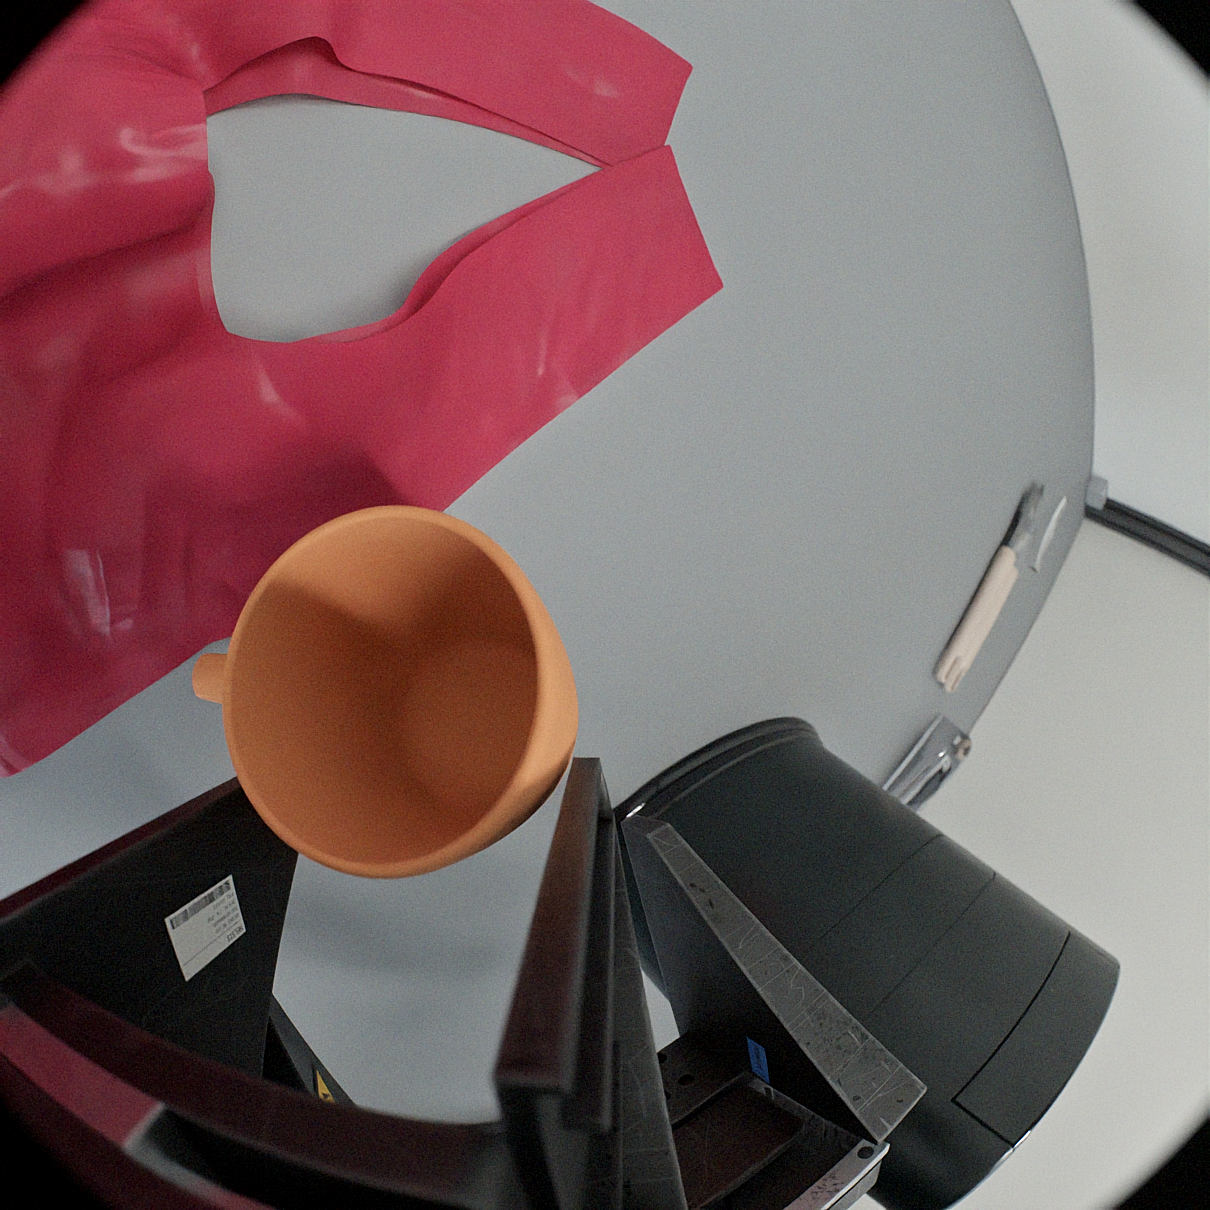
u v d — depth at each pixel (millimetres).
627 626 208
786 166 163
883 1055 93
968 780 561
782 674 280
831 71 153
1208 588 453
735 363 188
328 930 187
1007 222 258
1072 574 593
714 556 219
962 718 538
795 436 218
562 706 81
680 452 190
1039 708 548
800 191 171
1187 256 251
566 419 163
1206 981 248
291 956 181
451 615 124
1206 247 224
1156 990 290
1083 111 229
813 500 240
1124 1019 298
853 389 228
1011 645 559
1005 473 366
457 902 219
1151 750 434
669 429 184
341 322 118
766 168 160
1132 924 354
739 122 147
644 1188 51
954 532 341
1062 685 542
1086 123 237
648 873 126
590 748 224
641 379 171
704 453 196
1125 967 333
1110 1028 303
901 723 417
